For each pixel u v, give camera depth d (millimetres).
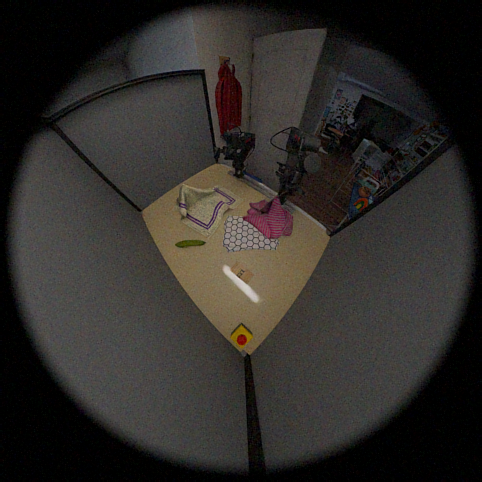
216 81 685
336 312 217
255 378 227
